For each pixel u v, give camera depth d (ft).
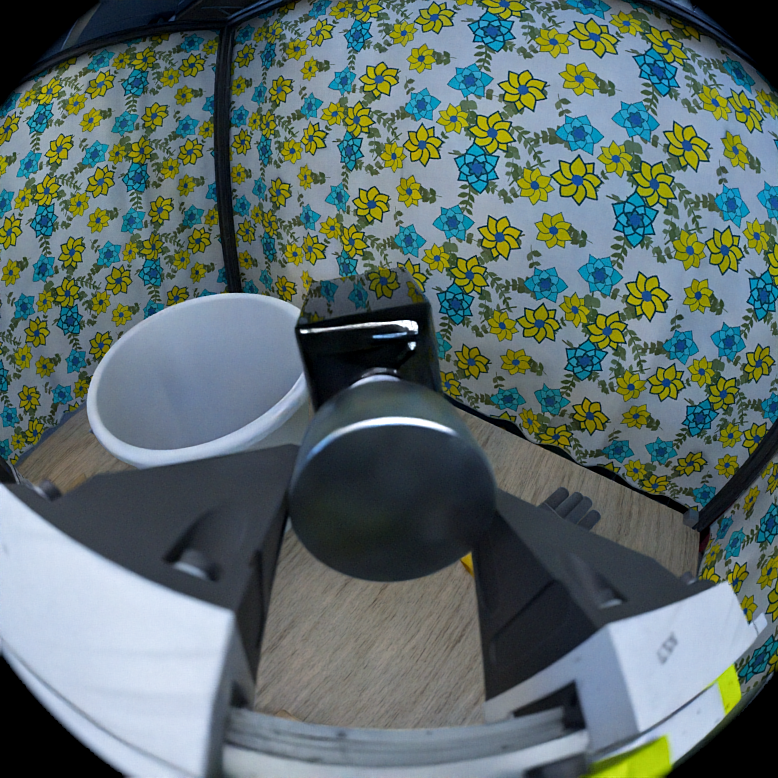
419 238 1.918
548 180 1.374
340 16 1.260
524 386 2.116
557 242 1.528
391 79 1.457
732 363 1.207
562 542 0.206
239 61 1.722
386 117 1.623
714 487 1.540
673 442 1.617
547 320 1.805
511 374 2.086
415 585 1.476
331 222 2.252
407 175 1.749
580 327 1.648
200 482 0.179
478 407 2.356
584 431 1.972
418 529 0.215
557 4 0.736
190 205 2.348
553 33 0.881
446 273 1.974
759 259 0.880
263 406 1.894
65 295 1.647
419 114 1.493
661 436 1.667
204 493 0.169
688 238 1.097
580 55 0.887
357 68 1.458
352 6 1.186
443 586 1.476
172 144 1.868
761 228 0.801
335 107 1.720
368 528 0.211
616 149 1.101
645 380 1.578
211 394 1.781
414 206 1.828
